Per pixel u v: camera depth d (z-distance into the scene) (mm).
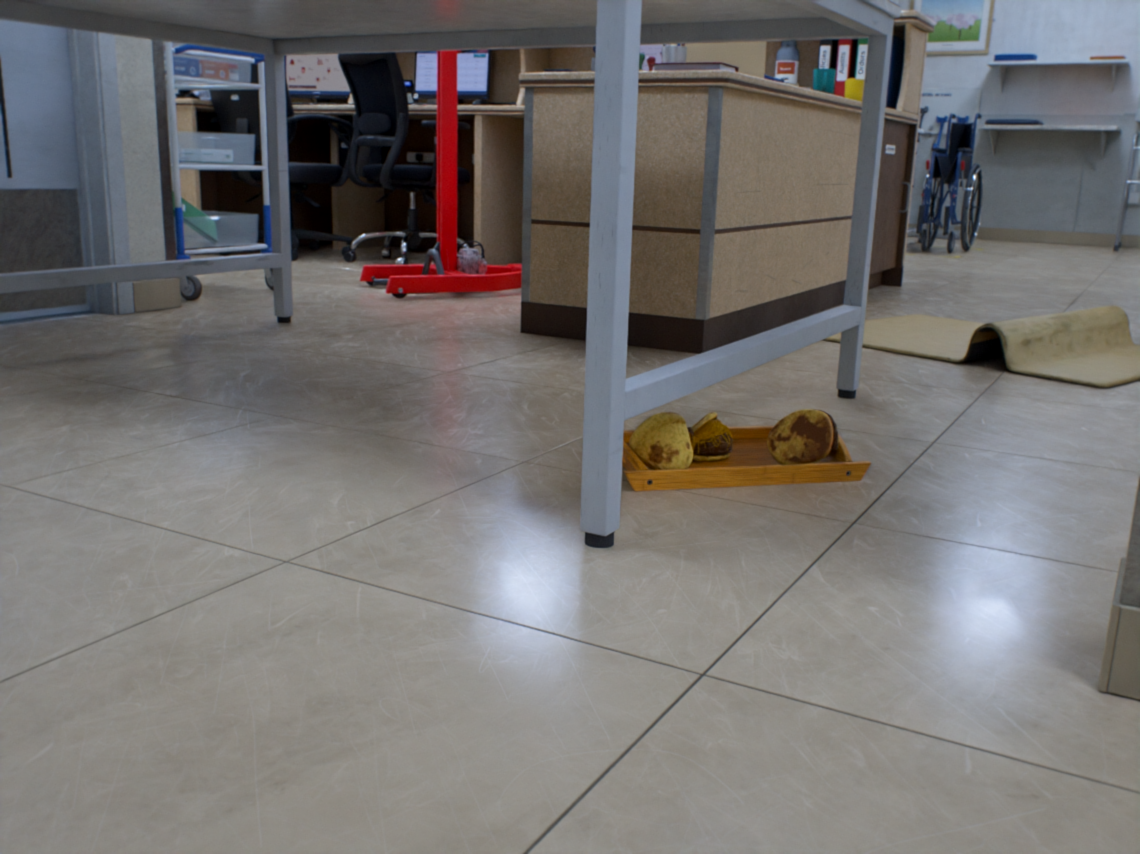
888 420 2347
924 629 1280
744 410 2402
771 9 2315
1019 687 1142
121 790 911
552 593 1354
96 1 2507
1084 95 8369
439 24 2747
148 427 2102
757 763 982
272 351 2945
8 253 3265
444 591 1350
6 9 2512
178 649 1172
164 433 2061
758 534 1594
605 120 1378
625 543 1539
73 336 3086
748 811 908
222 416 2207
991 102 8703
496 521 1617
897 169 4803
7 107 3197
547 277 3305
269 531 1545
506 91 5877
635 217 3119
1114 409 2527
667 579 1410
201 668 1130
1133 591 1105
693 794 930
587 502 1509
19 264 3301
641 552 1506
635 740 1017
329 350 2986
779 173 3445
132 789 913
